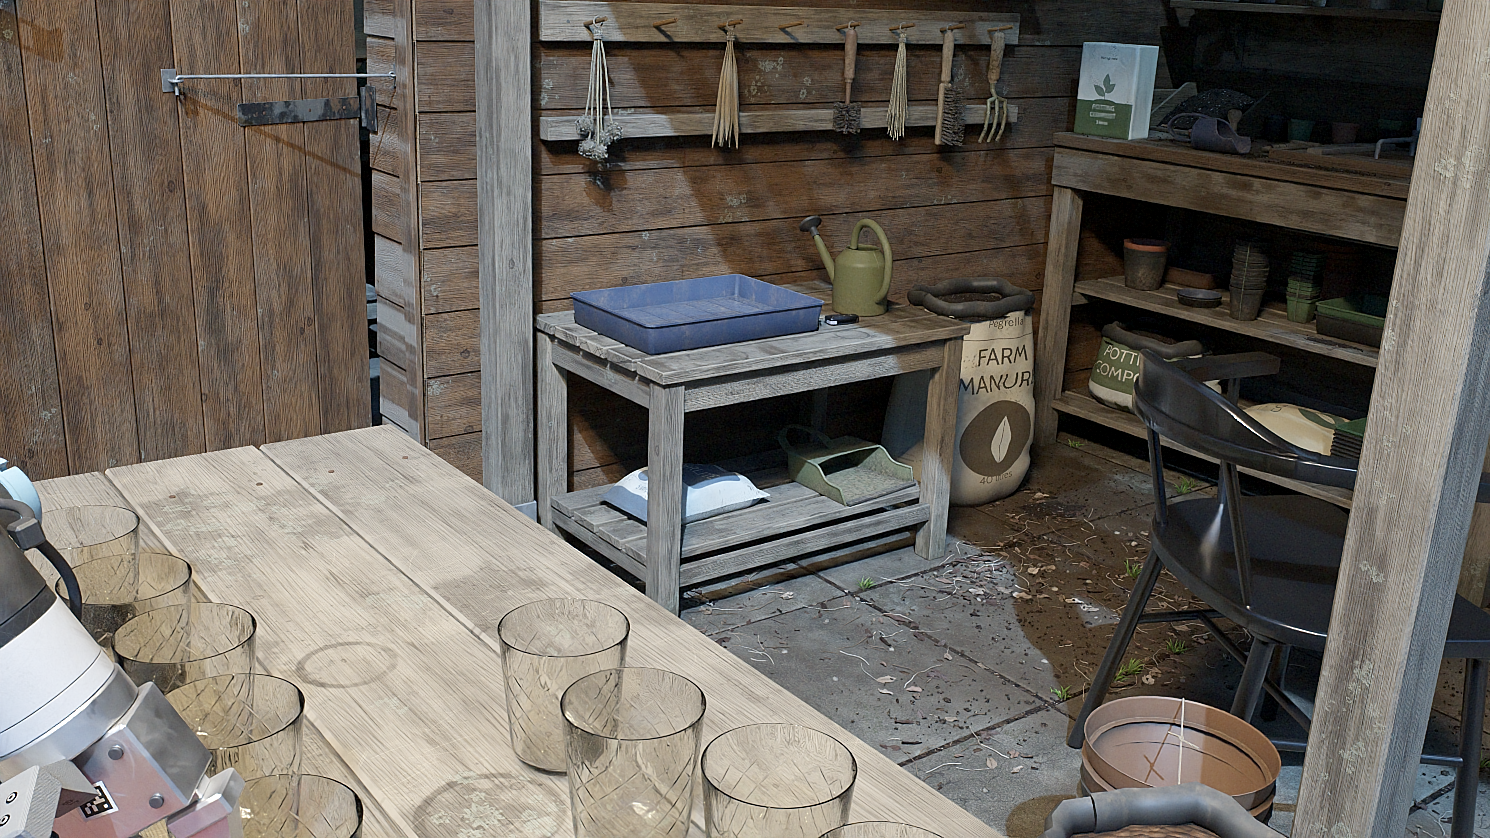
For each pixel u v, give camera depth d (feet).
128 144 8.124
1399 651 4.472
